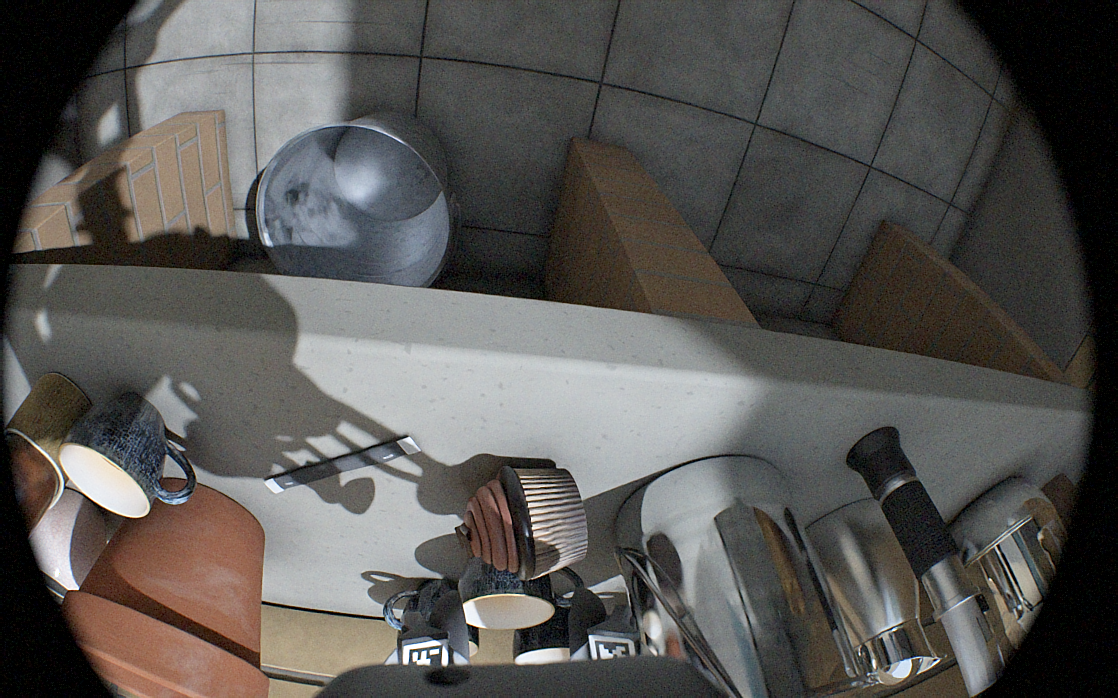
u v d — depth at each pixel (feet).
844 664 0.615
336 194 2.611
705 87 2.446
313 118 2.377
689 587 0.772
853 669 0.616
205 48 1.979
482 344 0.764
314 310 0.751
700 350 0.870
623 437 0.888
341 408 0.789
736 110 2.536
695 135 2.633
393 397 0.781
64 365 0.666
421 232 2.626
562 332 0.830
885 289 3.007
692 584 0.772
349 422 0.811
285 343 0.695
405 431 0.835
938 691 1.339
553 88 2.422
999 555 1.123
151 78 1.995
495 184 2.759
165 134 1.815
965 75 2.267
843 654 0.632
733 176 2.810
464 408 0.809
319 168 2.367
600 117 2.543
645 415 0.854
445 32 2.173
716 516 0.840
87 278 0.693
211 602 0.730
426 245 2.450
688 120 2.573
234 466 0.872
